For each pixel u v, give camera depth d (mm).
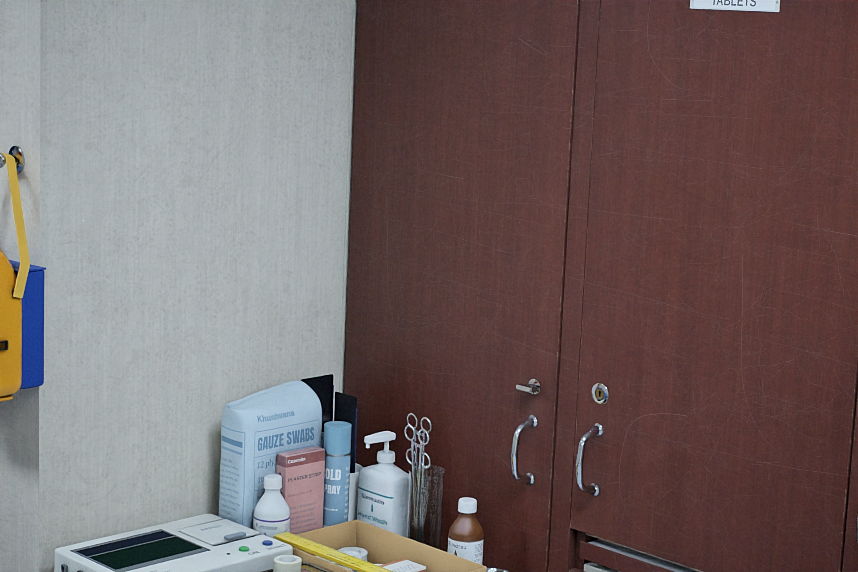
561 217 2606
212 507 2844
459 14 2723
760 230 2348
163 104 2650
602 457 2590
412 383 2878
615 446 2570
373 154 2897
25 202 2546
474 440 2784
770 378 2358
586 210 2572
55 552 2557
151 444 2733
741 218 2369
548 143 2612
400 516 2791
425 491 2879
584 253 2582
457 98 2742
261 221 2827
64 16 2500
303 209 2889
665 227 2465
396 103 2845
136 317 2674
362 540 2785
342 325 2996
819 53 2257
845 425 2279
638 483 2544
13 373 2485
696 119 2409
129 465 2708
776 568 2380
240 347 2835
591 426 2600
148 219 2662
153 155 2651
